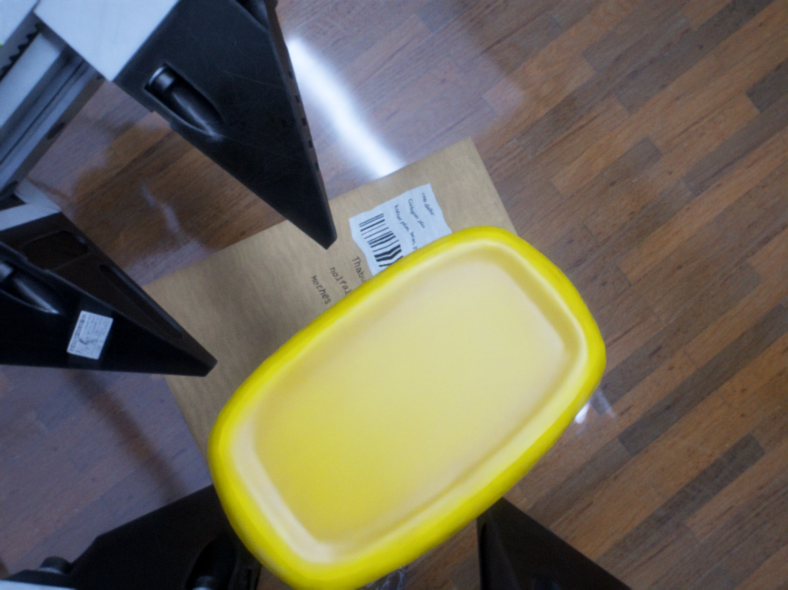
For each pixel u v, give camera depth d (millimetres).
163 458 365
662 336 377
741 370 378
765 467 376
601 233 378
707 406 376
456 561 368
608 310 377
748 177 382
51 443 364
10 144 162
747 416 377
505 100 380
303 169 167
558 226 378
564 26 383
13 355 170
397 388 106
